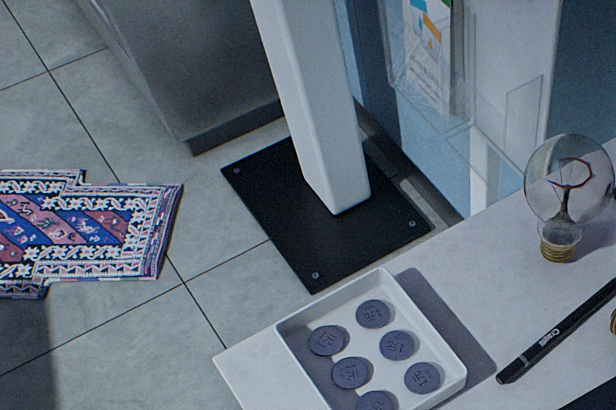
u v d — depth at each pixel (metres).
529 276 0.498
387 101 1.382
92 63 1.692
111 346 1.329
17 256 1.408
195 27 1.334
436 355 0.466
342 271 1.392
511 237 0.514
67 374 1.300
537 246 0.511
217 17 1.345
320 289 1.383
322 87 1.186
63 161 1.545
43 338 1.336
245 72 1.468
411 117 1.324
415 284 0.494
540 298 0.490
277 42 1.124
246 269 1.413
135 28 1.270
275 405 0.450
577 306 0.487
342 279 1.403
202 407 1.271
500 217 0.523
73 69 1.682
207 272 1.409
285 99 1.272
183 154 1.557
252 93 1.516
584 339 0.474
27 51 1.710
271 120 1.598
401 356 0.461
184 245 1.440
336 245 1.422
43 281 1.390
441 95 0.837
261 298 1.381
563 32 0.816
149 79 1.357
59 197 1.480
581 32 0.790
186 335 1.341
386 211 1.464
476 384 0.458
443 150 1.283
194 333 1.343
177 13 1.294
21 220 1.451
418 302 0.487
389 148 1.511
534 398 0.454
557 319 0.482
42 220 1.452
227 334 1.342
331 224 1.447
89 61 1.695
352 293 0.479
